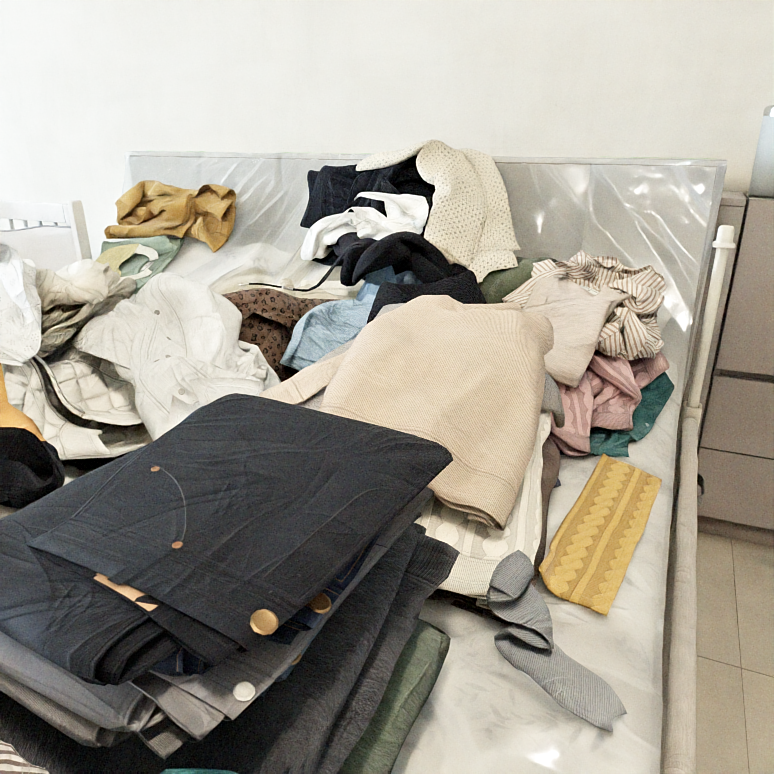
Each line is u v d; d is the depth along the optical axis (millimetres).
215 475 516
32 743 454
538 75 1907
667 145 1836
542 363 966
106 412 1083
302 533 447
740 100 1730
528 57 1901
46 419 1024
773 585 1783
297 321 1314
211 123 2411
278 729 433
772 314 1692
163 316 1208
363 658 495
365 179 1792
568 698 615
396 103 2106
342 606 534
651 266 1540
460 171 1718
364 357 873
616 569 892
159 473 520
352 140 2211
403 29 2016
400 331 953
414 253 1467
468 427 838
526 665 657
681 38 1735
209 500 482
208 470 523
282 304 1316
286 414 623
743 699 1434
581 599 824
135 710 372
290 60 2200
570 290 1349
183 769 358
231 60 2289
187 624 374
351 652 496
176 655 373
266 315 1299
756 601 1724
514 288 1522
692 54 1738
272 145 2340
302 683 464
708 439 1872
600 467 1147
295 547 433
